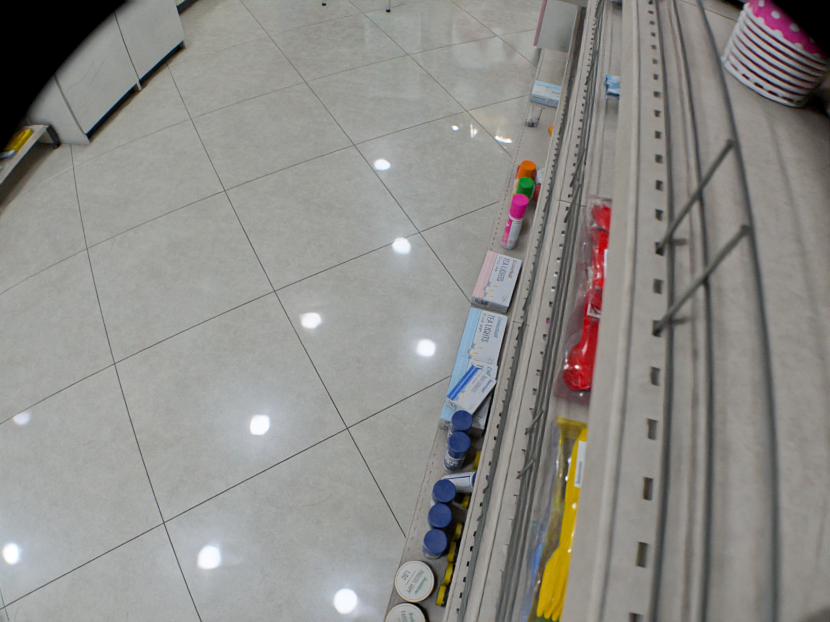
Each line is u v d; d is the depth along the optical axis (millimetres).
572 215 565
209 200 1720
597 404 199
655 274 208
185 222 1665
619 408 178
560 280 564
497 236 1516
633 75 286
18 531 1153
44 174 1753
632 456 170
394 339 1515
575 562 174
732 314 203
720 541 158
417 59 2236
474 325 1316
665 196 233
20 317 1444
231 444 1324
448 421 1154
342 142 1908
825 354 198
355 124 1967
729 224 229
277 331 1494
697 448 173
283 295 1555
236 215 1696
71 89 1584
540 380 494
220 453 1310
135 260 1577
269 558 1202
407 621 972
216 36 2267
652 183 236
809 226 236
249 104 1994
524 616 401
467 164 1901
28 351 1393
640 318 197
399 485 1313
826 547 160
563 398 495
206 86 2047
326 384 1428
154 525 1208
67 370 1377
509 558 415
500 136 2000
